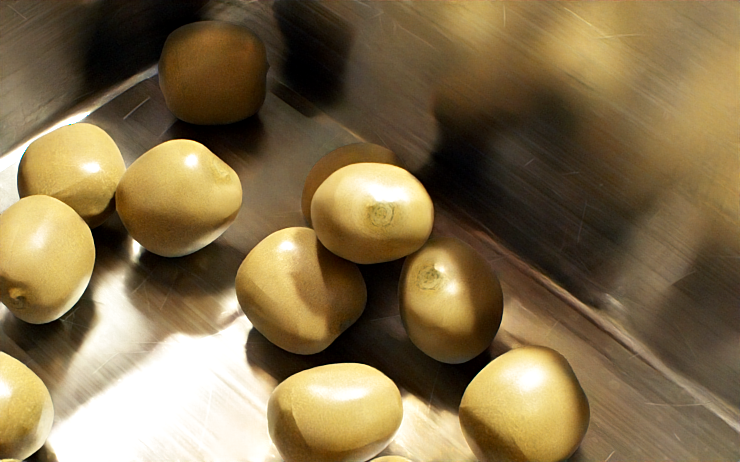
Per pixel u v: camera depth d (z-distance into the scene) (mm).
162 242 648
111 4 704
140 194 640
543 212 639
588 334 640
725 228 561
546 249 651
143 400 626
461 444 609
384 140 696
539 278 658
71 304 639
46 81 703
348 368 579
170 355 639
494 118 630
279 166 703
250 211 686
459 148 659
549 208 635
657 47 538
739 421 609
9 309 636
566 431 576
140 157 649
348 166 605
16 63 683
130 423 619
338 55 687
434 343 607
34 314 630
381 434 573
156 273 666
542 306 650
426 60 643
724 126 534
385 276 662
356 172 595
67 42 698
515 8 584
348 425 566
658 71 544
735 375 600
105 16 706
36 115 711
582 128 593
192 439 614
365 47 669
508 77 609
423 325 603
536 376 574
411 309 605
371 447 574
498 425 570
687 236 580
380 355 636
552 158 616
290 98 728
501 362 582
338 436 566
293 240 622
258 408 622
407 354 636
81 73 717
